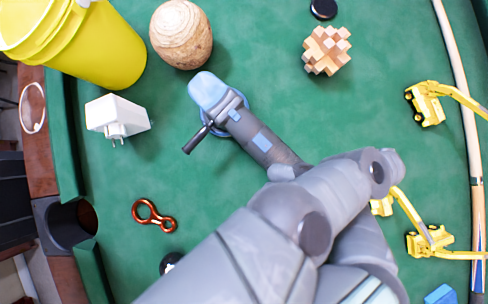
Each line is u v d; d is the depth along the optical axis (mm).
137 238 361
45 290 1275
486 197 298
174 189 352
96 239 370
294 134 331
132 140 358
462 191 303
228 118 227
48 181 332
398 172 68
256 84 335
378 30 314
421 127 310
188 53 266
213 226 347
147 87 354
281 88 332
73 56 219
